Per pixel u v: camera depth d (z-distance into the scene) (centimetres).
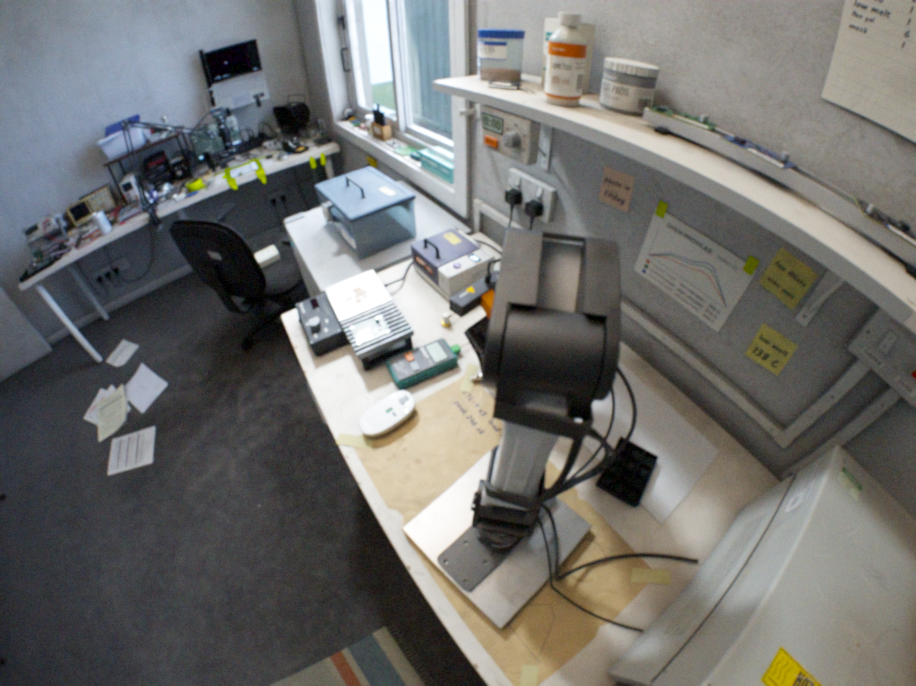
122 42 125.4
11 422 132.2
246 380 165.3
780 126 34.7
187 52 152.5
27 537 89.3
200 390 160.2
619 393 67.9
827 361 39.6
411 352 73.8
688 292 59.8
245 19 160.2
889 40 17.2
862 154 26.5
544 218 83.9
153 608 85.7
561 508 51.3
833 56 24.1
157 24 131.9
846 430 37.2
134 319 198.8
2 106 95.2
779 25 27.9
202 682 70.6
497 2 64.5
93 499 112.0
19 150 115.0
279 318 196.2
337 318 78.6
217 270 127.9
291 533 114.9
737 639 19.6
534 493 35.8
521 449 30.3
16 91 97.4
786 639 17.9
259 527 115.4
